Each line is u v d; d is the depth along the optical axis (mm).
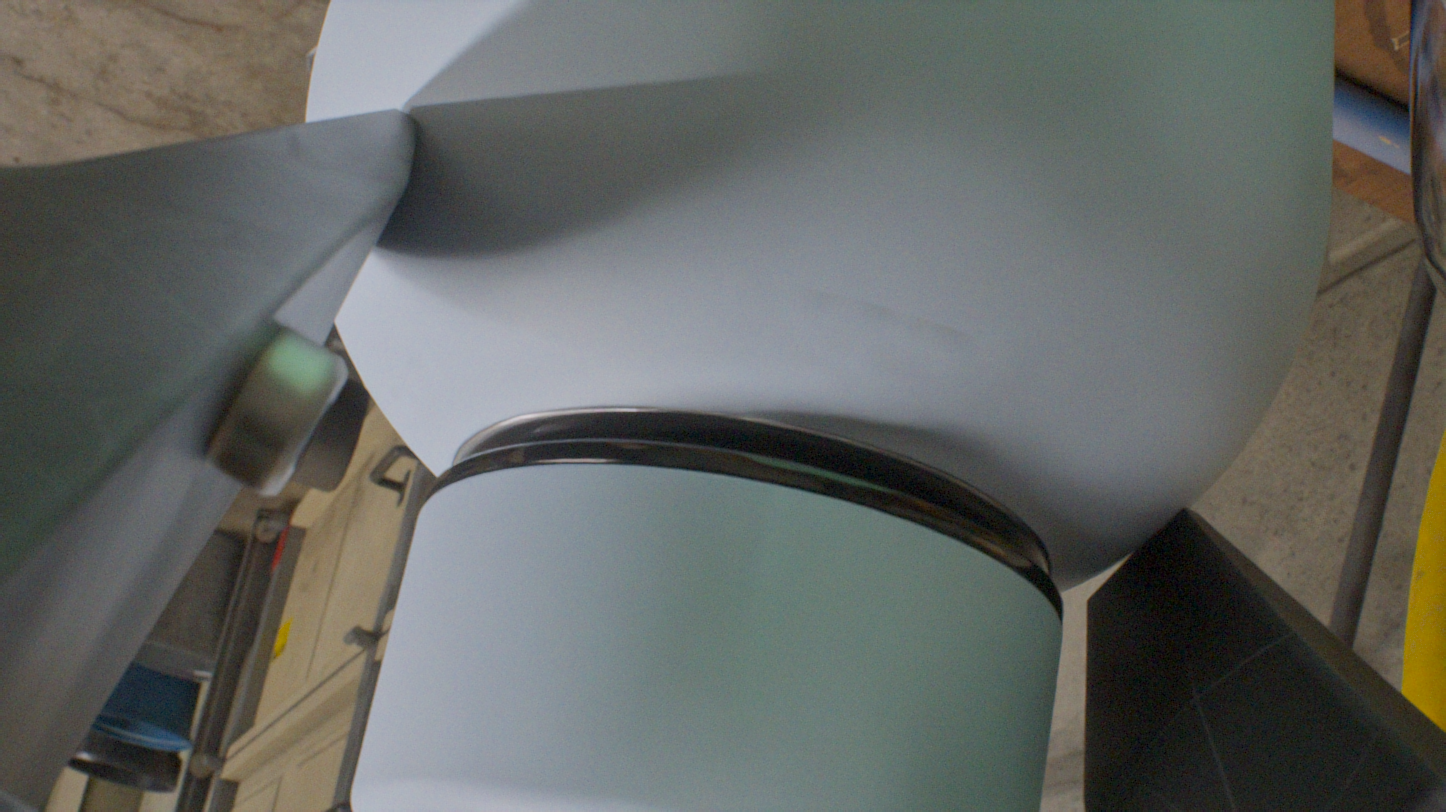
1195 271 96
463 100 96
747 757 87
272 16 1994
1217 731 99
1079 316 94
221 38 2052
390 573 2337
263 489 64
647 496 93
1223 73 96
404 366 107
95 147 2339
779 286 91
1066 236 92
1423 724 93
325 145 83
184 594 3687
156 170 66
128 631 72
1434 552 237
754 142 90
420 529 105
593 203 93
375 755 97
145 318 53
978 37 90
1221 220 97
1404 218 399
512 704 90
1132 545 113
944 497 100
